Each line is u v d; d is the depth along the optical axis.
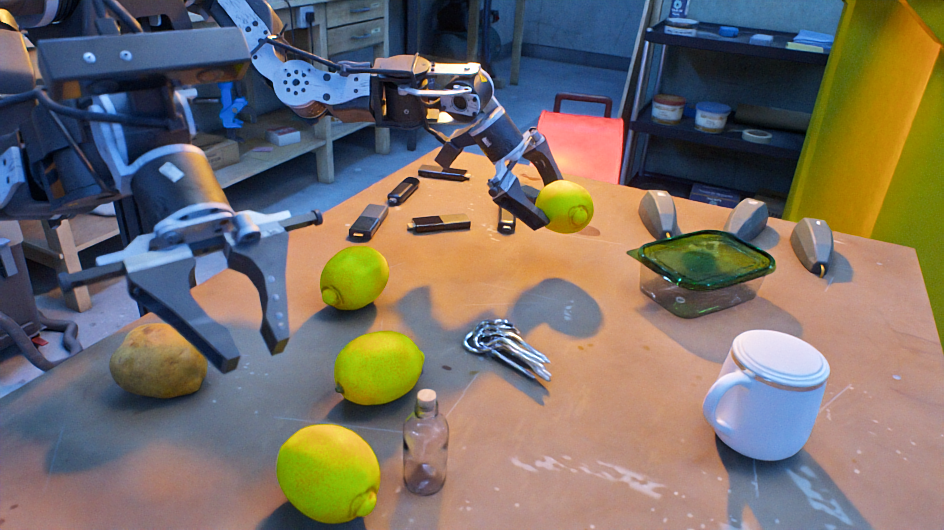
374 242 0.994
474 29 4.350
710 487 0.602
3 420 0.627
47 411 0.641
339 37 3.021
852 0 1.914
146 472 0.582
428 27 4.796
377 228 1.029
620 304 0.875
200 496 0.562
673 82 2.984
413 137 3.715
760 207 1.075
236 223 0.452
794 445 0.608
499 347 0.744
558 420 0.670
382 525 0.546
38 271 2.392
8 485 0.561
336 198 3.113
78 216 2.293
